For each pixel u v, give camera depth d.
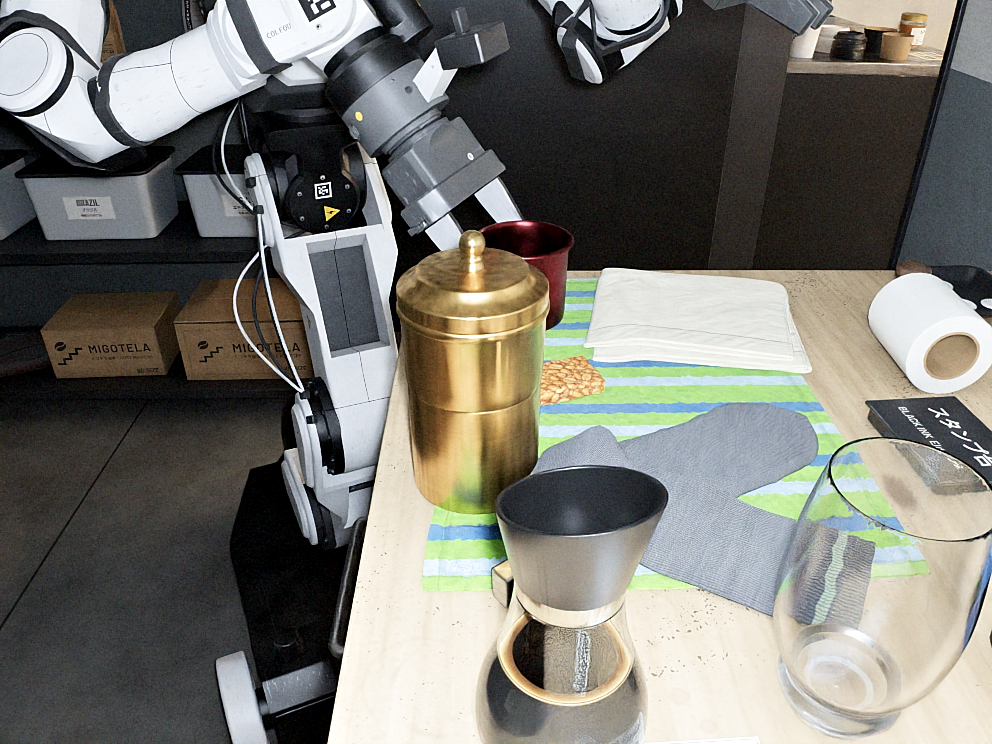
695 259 2.040
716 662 0.400
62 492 1.854
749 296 0.735
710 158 1.899
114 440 2.038
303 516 1.338
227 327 1.973
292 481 1.395
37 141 2.036
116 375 2.064
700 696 0.383
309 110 0.971
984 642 0.408
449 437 0.464
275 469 1.635
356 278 1.081
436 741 0.362
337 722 0.370
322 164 1.010
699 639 0.413
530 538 0.256
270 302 1.020
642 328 0.679
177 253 1.811
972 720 0.368
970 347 0.608
